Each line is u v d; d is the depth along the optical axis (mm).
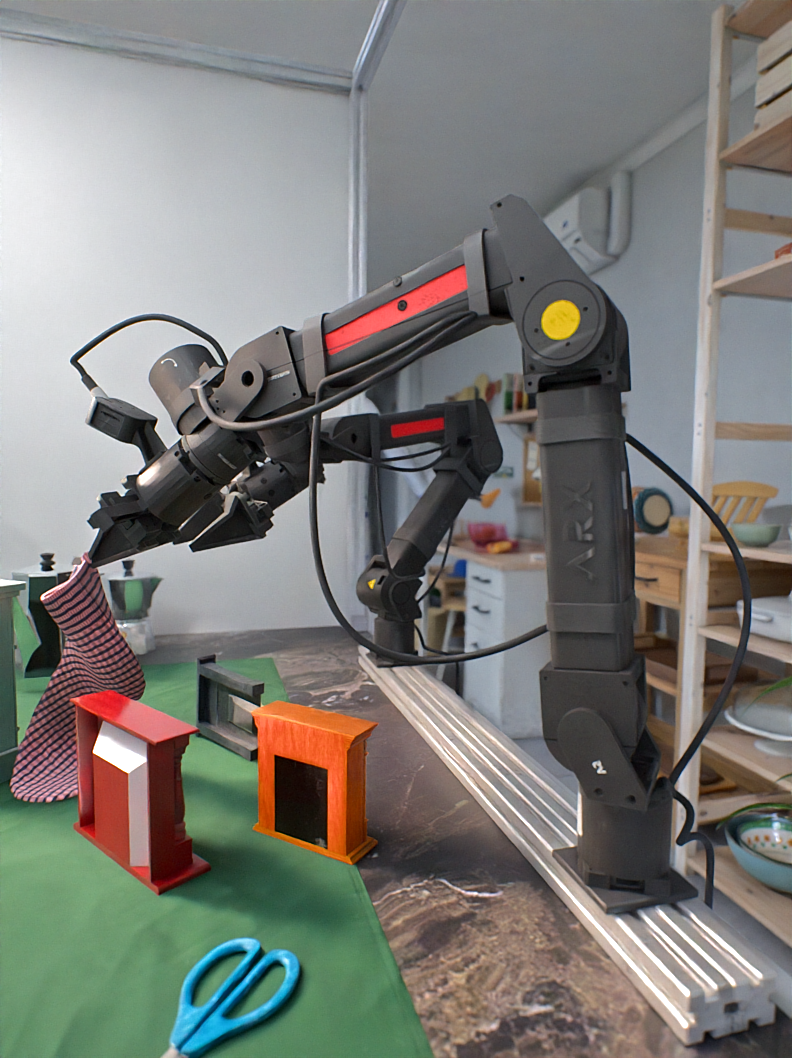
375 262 4370
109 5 2001
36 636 944
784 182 2162
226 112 1267
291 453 866
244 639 1276
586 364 434
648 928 427
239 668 1081
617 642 440
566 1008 395
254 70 1248
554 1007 396
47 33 1150
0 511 1213
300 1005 394
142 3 1991
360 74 1255
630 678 431
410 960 433
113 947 441
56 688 679
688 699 1860
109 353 1243
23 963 425
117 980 412
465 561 4371
